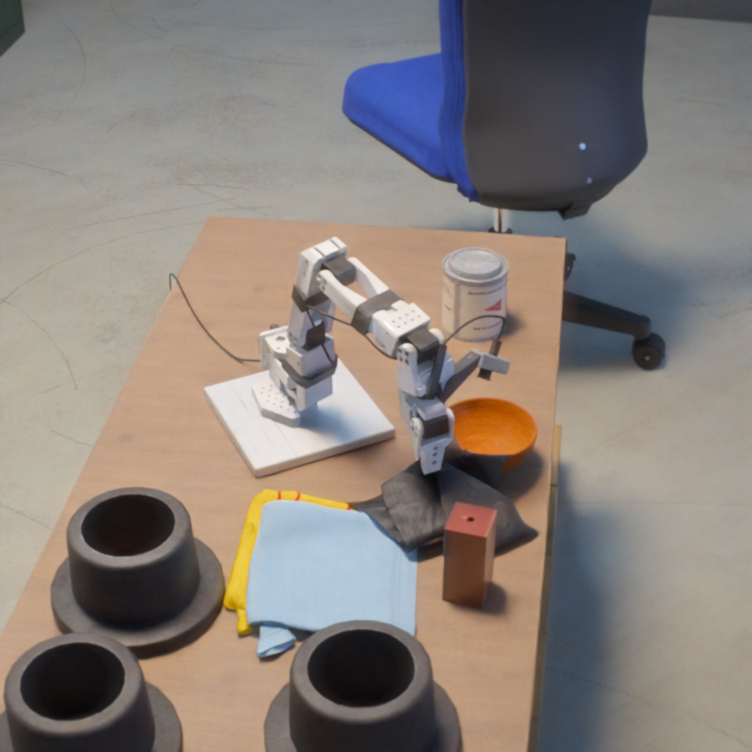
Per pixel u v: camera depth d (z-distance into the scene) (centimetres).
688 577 233.9
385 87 267.7
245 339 190.5
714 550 239.1
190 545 144.2
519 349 185.7
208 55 434.4
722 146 369.2
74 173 370.1
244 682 139.3
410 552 152.6
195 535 158.0
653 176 355.6
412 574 150.8
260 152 375.0
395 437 171.3
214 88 412.4
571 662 219.6
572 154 242.3
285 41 441.4
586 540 243.2
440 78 269.4
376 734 122.5
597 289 311.2
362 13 459.8
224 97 406.6
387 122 262.9
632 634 223.8
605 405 275.4
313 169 365.3
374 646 132.0
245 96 406.5
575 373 284.9
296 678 126.1
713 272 315.4
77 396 285.8
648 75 410.2
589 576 235.7
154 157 375.6
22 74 430.0
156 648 142.3
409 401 153.1
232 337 191.0
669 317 300.6
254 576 148.4
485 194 244.0
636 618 226.7
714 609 227.2
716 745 203.3
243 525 159.1
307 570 150.1
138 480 166.5
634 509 249.3
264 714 135.7
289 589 147.3
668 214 338.6
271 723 132.2
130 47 443.6
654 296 307.9
